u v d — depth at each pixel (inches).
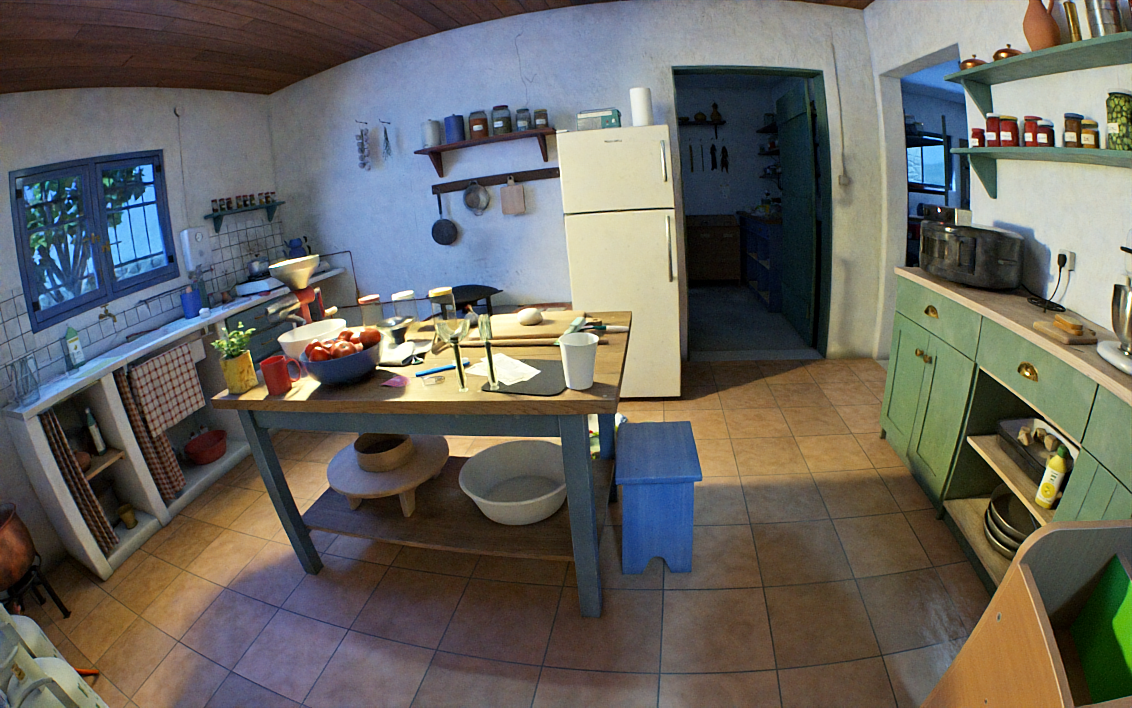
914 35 65.41
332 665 46.01
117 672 36.40
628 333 57.90
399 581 60.62
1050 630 11.28
